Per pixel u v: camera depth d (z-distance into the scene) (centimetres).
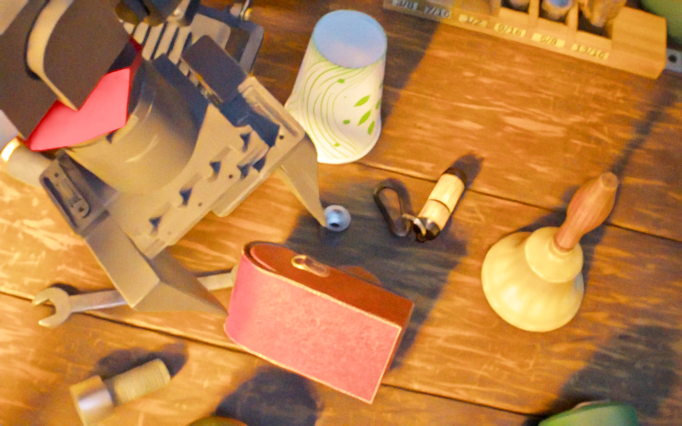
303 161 45.8
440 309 67.9
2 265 64.6
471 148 74.5
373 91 66.2
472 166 73.8
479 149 74.6
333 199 70.7
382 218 70.6
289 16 78.0
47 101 32.0
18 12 27.2
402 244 69.8
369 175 72.1
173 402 61.9
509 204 72.7
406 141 73.9
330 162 71.6
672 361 68.5
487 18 78.3
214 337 64.5
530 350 67.4
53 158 66.4
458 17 78.9
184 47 63.1
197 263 66.8
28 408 60.3
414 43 78.6
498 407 65.3
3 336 62.2
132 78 38.2
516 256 66.4
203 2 77.5
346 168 72.1
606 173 55.8
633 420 59.0
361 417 63.3
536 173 74.3
